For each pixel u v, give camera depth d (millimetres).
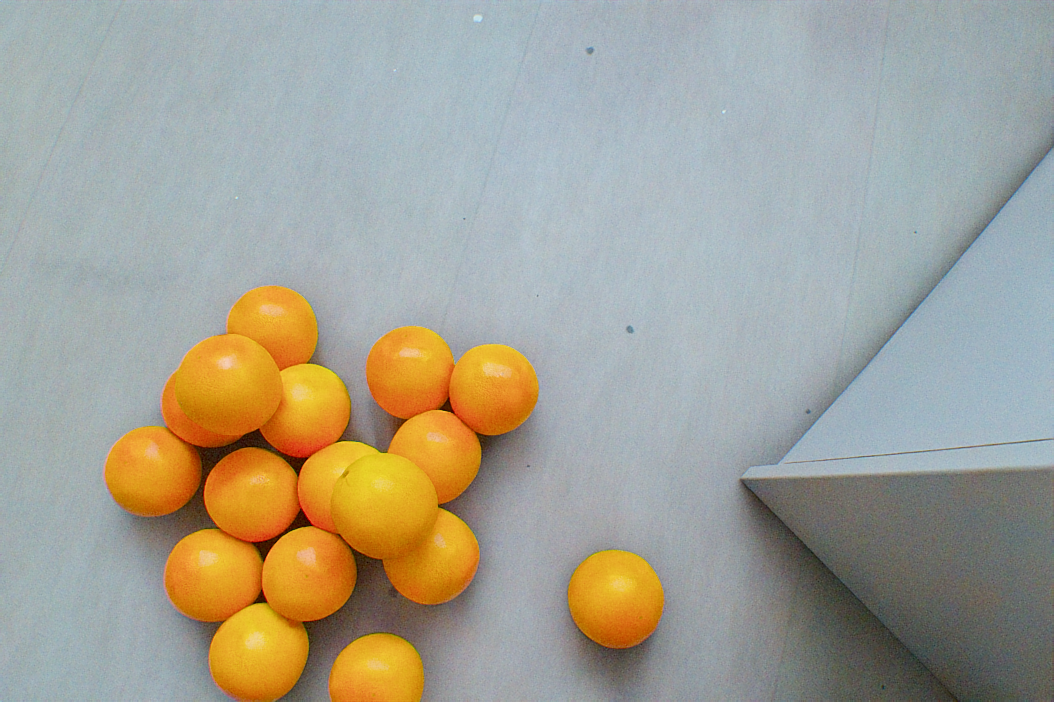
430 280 636
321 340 624
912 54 692
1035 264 404
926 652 535
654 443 611
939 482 309
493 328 628
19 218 642
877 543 439
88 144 658
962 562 353
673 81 679
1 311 624
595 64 681
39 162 654
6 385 611
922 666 576
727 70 683
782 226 651
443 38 685
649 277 640
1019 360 321
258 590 547
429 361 550
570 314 632
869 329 634
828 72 685
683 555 592
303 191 651
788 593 587
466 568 532
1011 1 710
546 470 605
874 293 640
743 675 574
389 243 642
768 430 614
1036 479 244
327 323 627
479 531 594
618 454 608
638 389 619
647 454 609
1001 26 702
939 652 506
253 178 653
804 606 585
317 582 512
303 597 508
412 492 483
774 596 587
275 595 511
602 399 617
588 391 618
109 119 663
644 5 696
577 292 636
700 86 679
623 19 692
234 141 660
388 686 498
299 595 508
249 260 637
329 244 641
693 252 645
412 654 527
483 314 630
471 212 649
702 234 648
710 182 659
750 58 686
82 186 649
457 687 569
